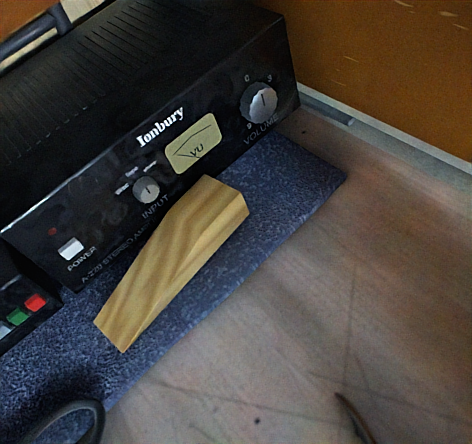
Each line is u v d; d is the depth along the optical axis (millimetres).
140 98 439
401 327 380
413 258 413
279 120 543
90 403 391
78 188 406
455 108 432
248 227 477
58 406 400
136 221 475
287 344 398
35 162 423
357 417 332
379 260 422
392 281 406
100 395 406
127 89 455
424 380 351
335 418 352
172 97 425
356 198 471
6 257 431
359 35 472
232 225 470
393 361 365
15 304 429
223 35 466
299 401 367
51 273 437
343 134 530
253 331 414
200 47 465
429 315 379
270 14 465
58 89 494
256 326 416
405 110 487
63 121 452
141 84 453
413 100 469
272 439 355
